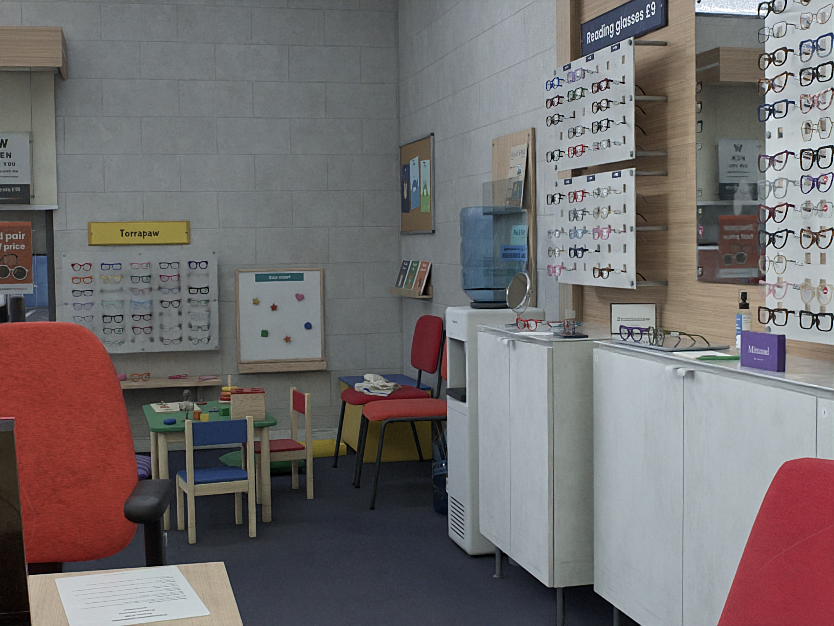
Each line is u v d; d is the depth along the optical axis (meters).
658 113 3.729
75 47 6.824
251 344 7.166
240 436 4.915
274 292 7.184
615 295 4.106
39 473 2.403
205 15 6.999
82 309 6.803
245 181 7.114
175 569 1.840
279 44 7.118
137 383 6.767
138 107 6.933
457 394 4.600
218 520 5.264
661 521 3.109
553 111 4.695
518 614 3.873
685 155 3.557
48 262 6.941
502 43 5.299
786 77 2.672
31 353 2.441
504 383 4.000
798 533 1.144
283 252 7.196
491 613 3.889
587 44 4.250
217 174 7.070
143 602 1.668
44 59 6.297
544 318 4.582
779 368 2.632
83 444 2.418
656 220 3.768
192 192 7.040
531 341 3.779
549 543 3.620
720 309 3.374
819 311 2.675
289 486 5.994
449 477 4.797
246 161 7.109
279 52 7.121
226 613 1.618
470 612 3.903
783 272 2.713
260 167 7.132
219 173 7.073
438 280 6.516
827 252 2.637
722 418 2.771
